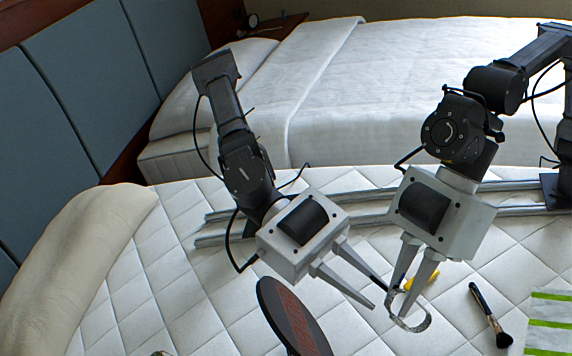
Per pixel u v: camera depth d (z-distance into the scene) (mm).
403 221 602
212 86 668
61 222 1031
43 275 947
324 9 2232
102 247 1022
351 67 1639
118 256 1106
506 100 527
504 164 1452
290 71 1596
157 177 1641
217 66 682
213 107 658
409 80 1544
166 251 1093
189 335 949
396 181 1147
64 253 969
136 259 1093
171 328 963
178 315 980
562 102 1422
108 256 1048
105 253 1034
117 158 1526
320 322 942
